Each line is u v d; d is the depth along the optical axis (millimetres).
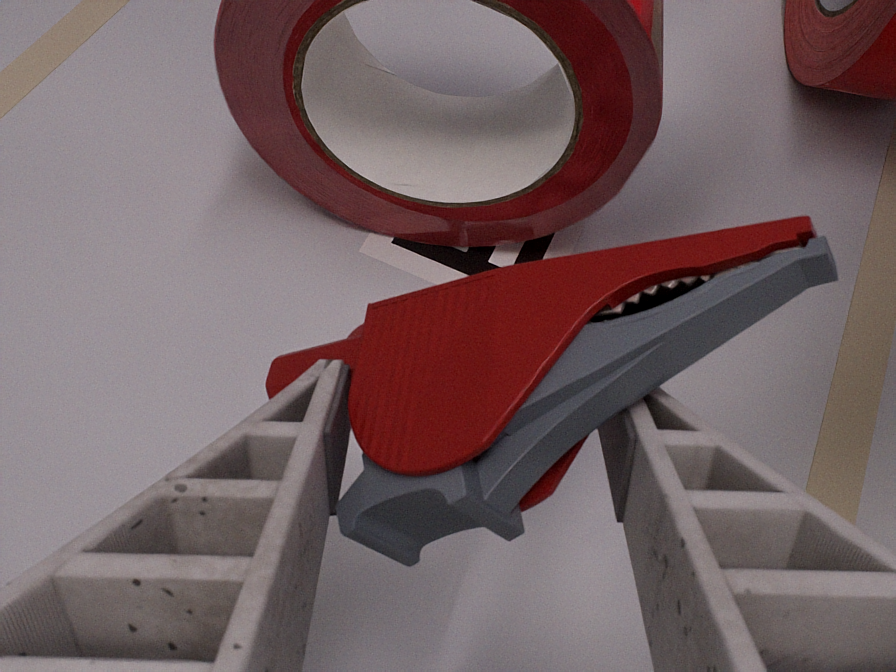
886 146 310
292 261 261
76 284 250
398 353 118
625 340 101
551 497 227
